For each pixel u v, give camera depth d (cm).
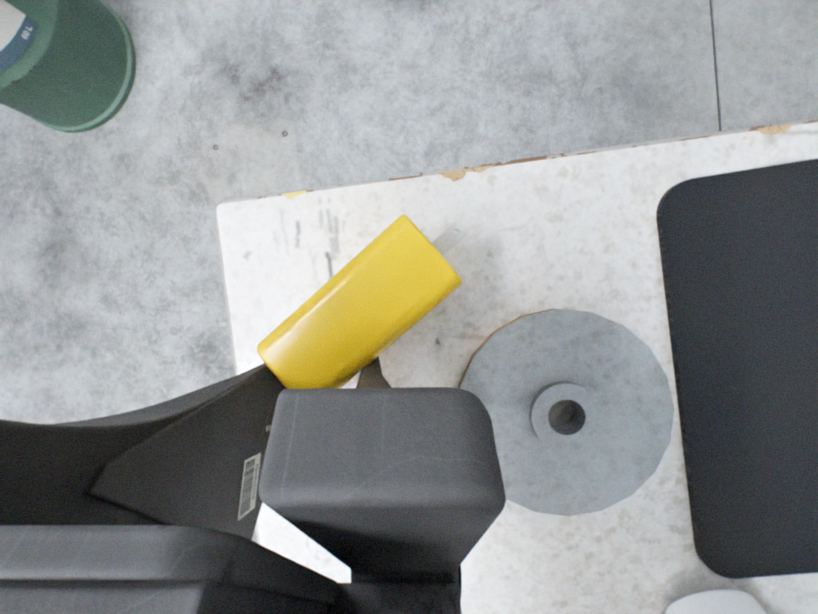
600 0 84.5
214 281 94.9
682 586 16.8
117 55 88.8
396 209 17.0
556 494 16.3
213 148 93.2
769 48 82.3
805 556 16.0
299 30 90.0
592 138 86.1
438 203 16.8
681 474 16.6
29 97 80.5
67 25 76.6
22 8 68.7
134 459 6.4
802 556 16.0
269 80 91.2
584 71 85.5
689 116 84.2
